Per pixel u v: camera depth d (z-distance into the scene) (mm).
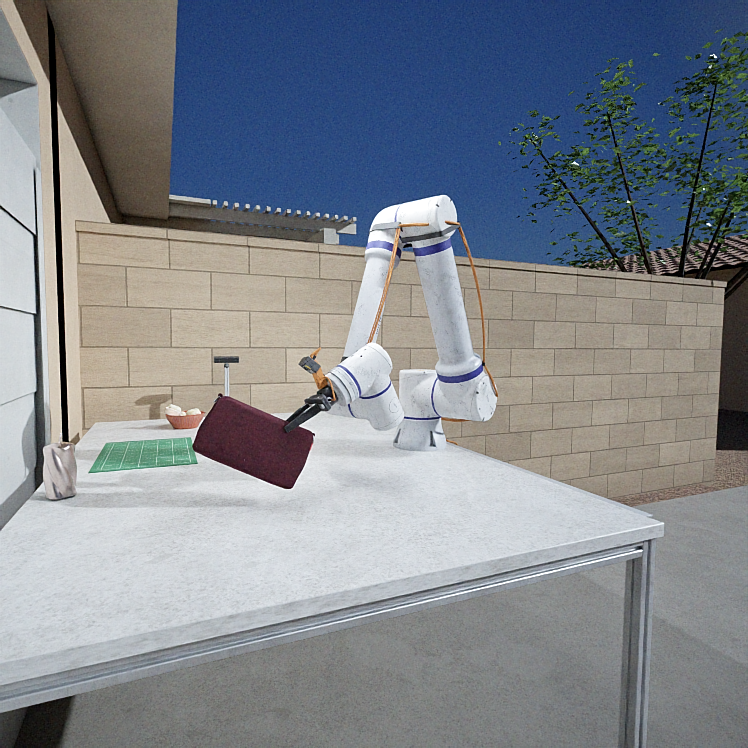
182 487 1262
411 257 3029
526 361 3465
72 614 671
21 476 1504
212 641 678
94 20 1868
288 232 5938
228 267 2599
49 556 852
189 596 721
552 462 3626
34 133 1643
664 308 4021
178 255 2496
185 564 825
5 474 1354
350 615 771
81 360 2350
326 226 5511
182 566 817
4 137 1316
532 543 923
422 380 1709
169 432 2028
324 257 2811
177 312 2511
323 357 2847
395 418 1303
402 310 3038
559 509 1115
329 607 735
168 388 2516
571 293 3597
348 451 1697
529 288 3435
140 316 2442
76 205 2345
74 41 2000
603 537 963
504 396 3405
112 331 2396
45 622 652
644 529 1010
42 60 1711
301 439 1149
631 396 3928
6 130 1334
